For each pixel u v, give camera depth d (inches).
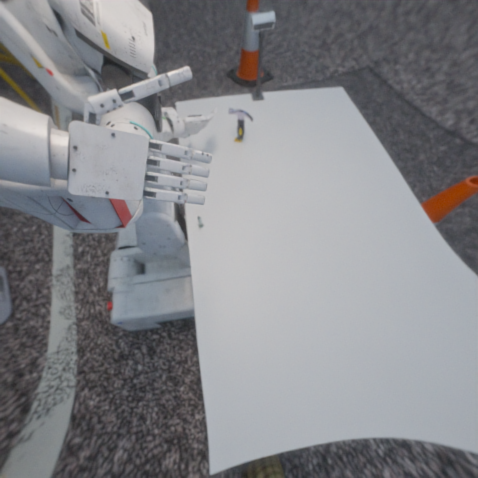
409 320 28.30
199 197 14.05
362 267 31.52
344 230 34.10
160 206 27.96
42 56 26.77
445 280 30.62
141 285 45.48
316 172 39.10
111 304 44.73
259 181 38.27
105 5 14.40
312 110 46.67
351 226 34.40
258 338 27.59
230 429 23.52
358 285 30.40
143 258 50.74
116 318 42.84
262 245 33.04
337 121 45.18
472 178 38.77
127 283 45.68
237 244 33.12
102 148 10.44
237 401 24.68
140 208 17.89
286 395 24.90
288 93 49.34
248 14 85.66
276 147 41.75
